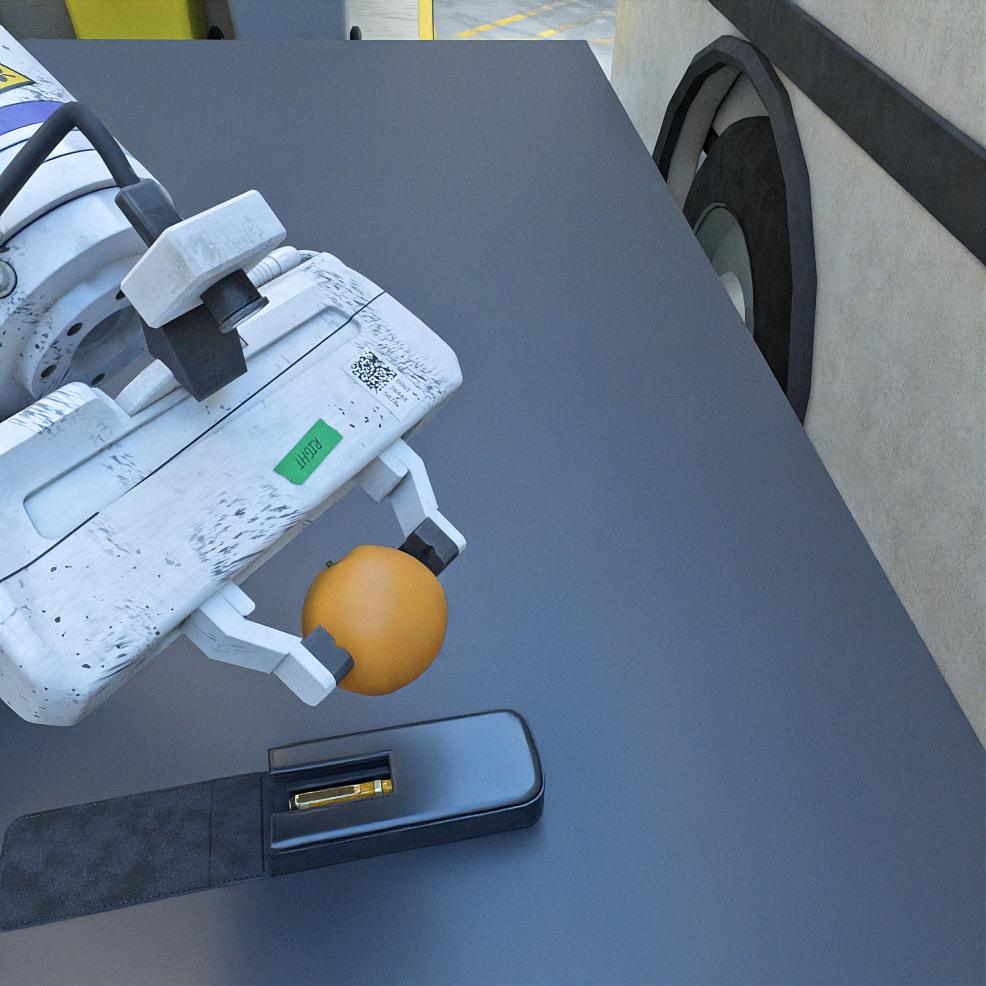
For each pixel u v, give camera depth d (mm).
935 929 376
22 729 437
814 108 1210
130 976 355
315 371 333
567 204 899
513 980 357
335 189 913
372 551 321
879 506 1088
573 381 669
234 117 1056
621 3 2202
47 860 388
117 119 1042
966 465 914
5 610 241
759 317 1470
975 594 909
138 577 265
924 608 1002
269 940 367
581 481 584
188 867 387
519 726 418
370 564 315
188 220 250
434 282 775
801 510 568
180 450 294
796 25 1225
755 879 390
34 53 1214
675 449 611
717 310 751
